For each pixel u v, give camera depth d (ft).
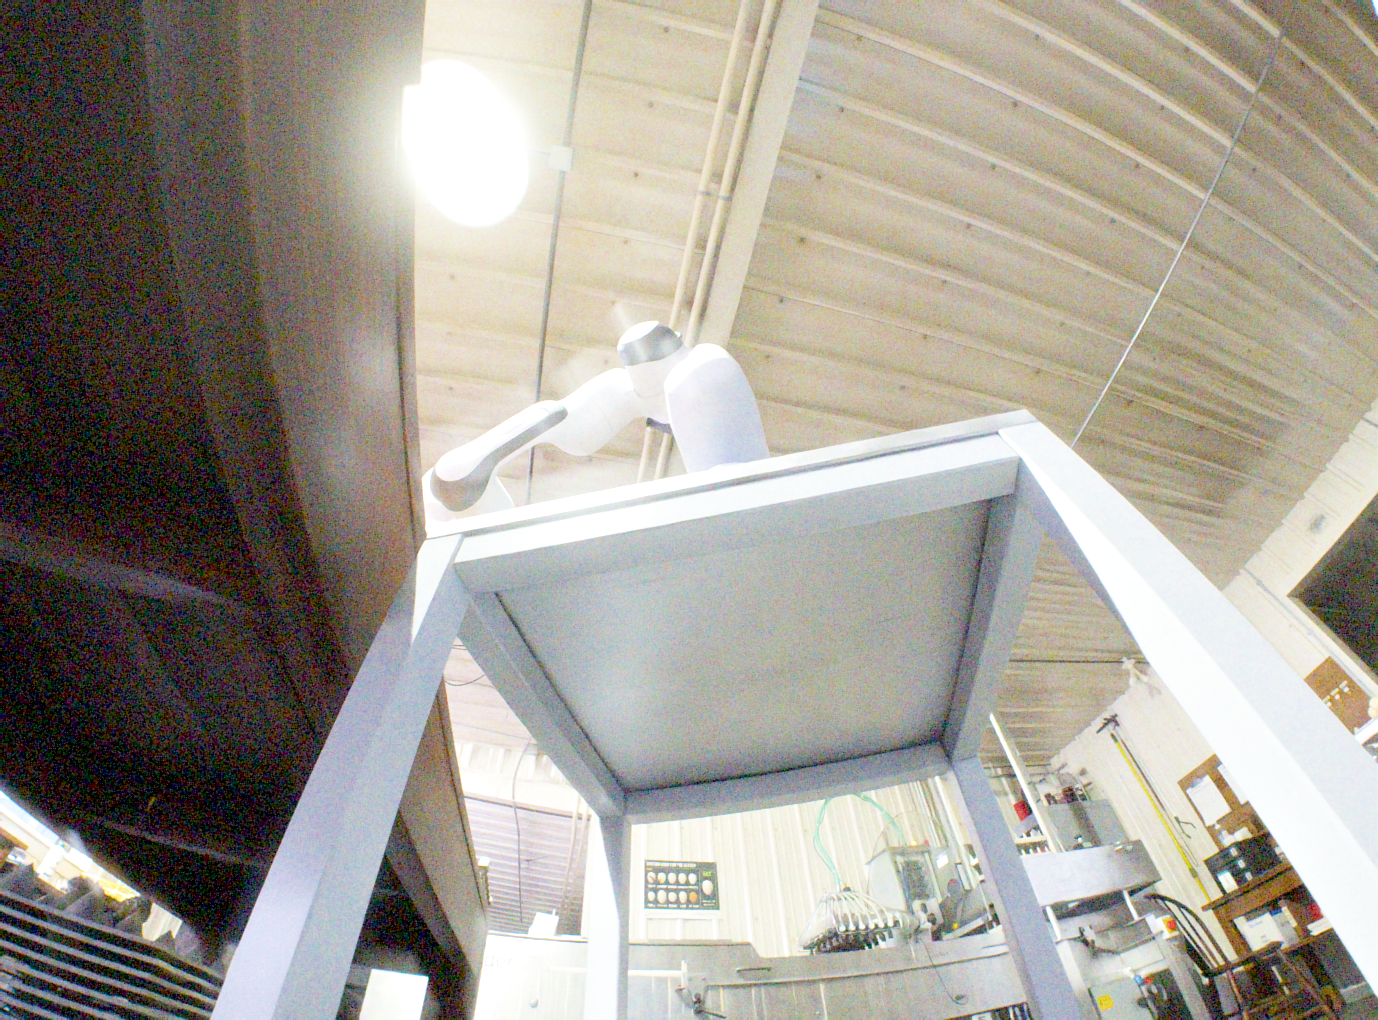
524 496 7.801
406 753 0.704
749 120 5.152
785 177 5.591
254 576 0.919
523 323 6.346
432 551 0.991
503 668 1.128
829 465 0.970
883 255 6.058
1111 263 6.141
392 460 0.998
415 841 1.408
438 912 1.863
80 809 1.736
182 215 0.459
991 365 6.970
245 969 0.413
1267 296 6.275
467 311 6.209
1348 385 7.240
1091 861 6.013
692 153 5.352
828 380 7.038
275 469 0.649
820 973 5.022
